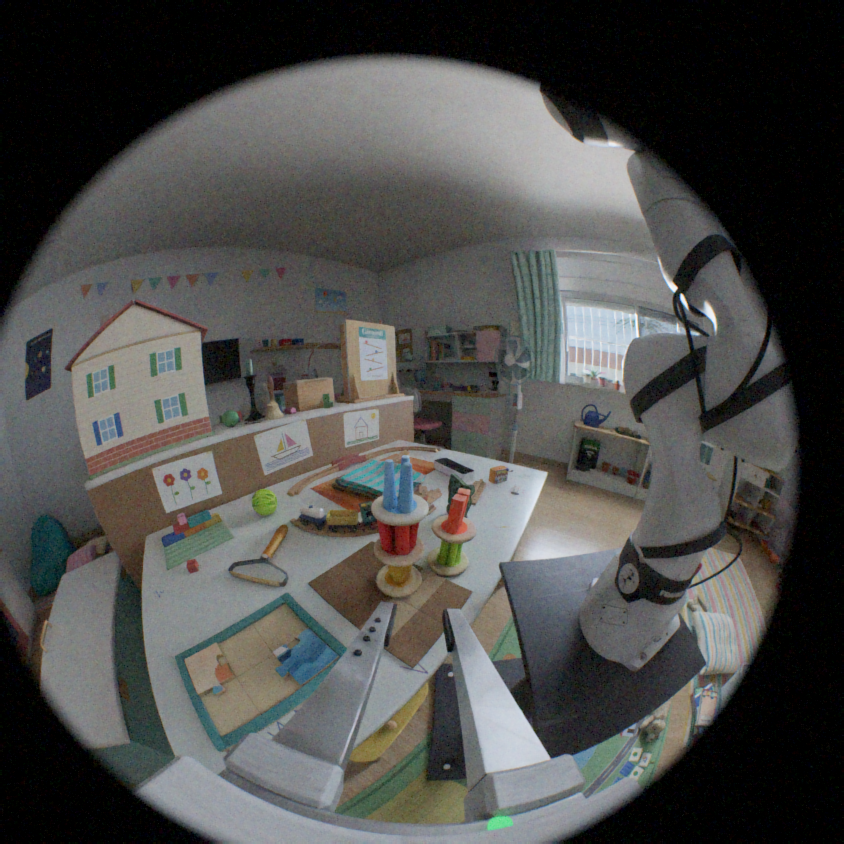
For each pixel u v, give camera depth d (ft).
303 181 2.683
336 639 0.902
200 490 1.990
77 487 2.930
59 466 2.263
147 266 2.883
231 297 5.665
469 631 0.268
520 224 4.229
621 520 4.001
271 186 2.538
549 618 0.792
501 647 2.206
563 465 7.225
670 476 0.382
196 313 4.998
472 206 3.906
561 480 6.386
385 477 1.005
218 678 0.589
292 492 2.320
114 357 1.023
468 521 1.341
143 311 1.096
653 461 0.487
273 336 7.348
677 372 0.295
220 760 0.232
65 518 2.458
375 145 1.705
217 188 1.813
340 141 1.477
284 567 1.391
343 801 0.550
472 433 7.571
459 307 7.998
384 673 0.765
